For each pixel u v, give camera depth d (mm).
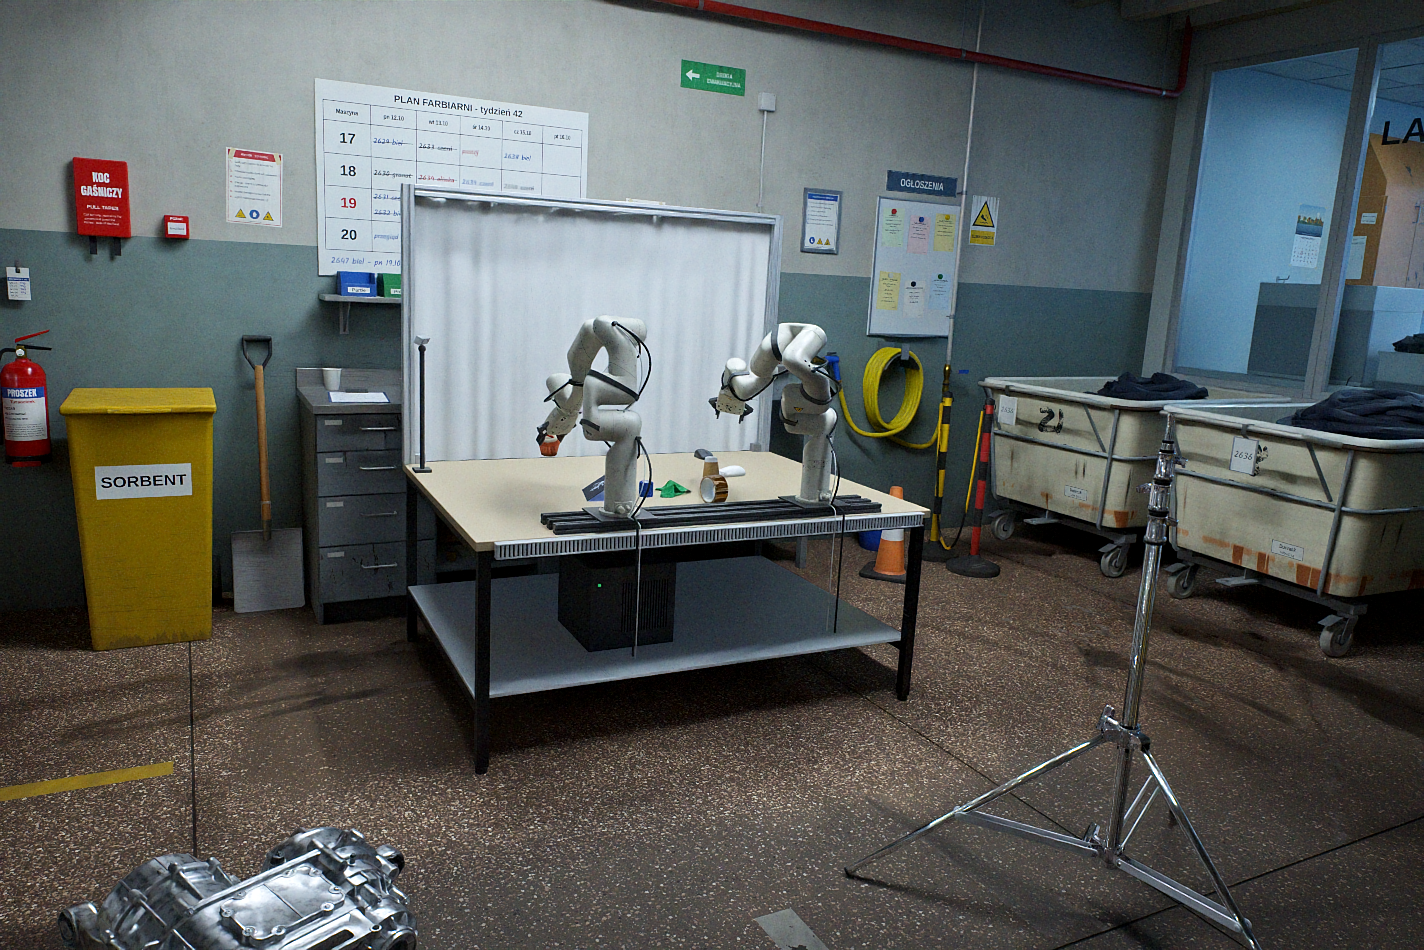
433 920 2270
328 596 4015
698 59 4908
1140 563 5642
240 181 4102
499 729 3220
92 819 2598
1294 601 5071
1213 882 2120
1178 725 3520
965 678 3843
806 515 3266
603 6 4646
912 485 6039
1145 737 2310
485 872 2460
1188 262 6486
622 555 3418
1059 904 2452
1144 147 6390
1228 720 3584
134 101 3885
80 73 3791
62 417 3973
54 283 3878
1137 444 5089
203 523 3729
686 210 4083
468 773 2932
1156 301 6649
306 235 4254
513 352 3936
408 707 3343
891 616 4517
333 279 4335
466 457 3932
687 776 2982
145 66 3880
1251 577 4599
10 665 3508
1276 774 3191
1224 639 4444
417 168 4399
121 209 3899
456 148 4458
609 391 2947
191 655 3676
